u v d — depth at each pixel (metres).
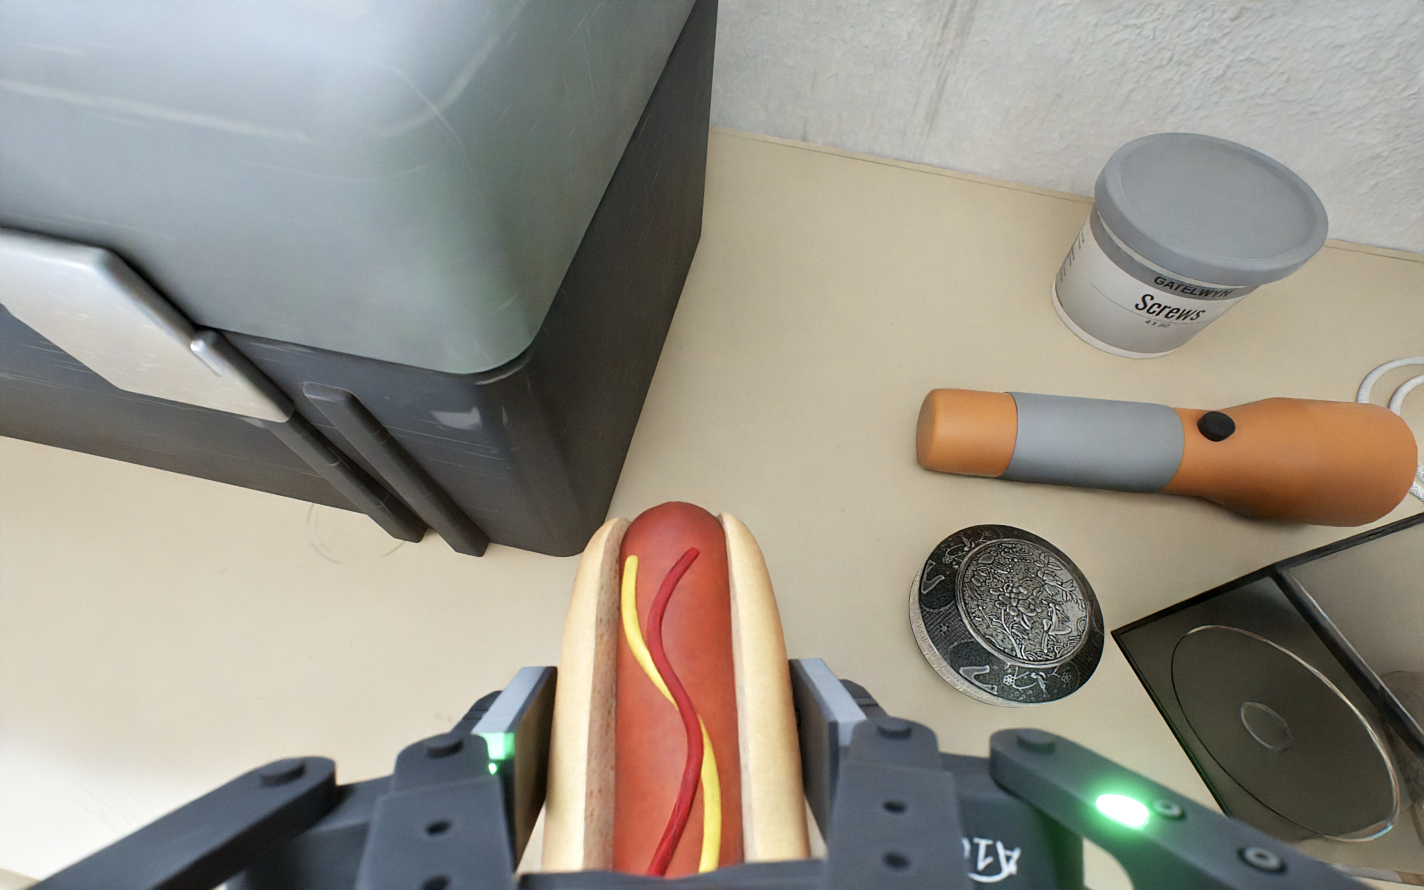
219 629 0.219
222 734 0.203
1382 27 0.259
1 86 0.087
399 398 0.137
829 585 0.233
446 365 0.120
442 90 0.088
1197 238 0.238
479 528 0.219
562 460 0.170
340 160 0.085
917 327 0.296
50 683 0.209
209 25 0.082
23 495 0.242
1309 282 0.317
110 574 0.228
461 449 0.156
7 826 0.189
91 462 0.250
